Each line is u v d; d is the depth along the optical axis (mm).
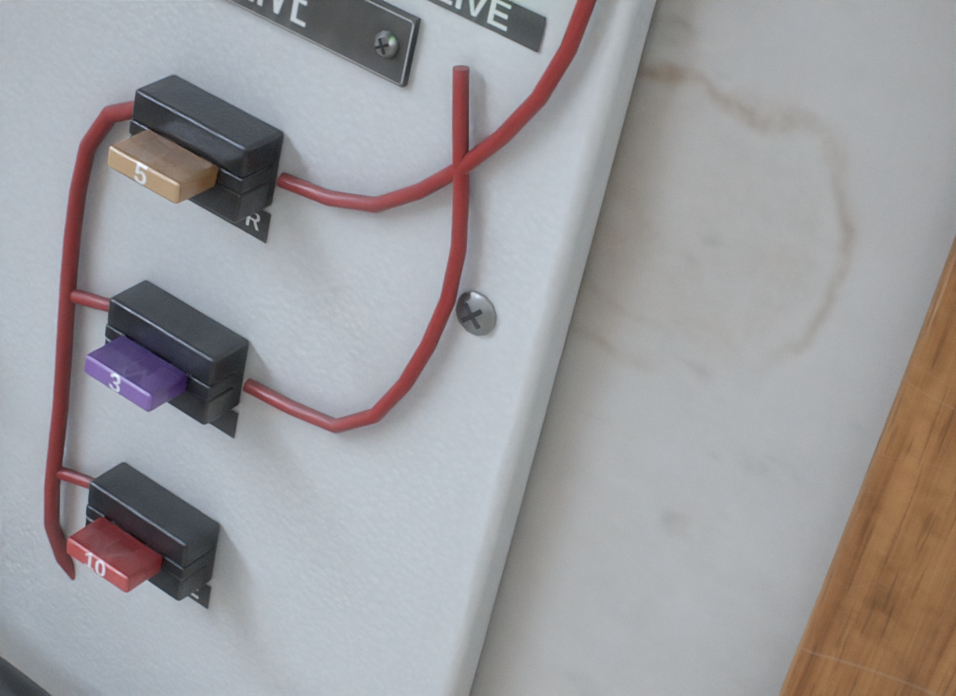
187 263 425
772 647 391
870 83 334
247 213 397
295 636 451
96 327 449
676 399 381
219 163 391
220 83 400
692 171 360
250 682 466
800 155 347
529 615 425
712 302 368
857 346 355
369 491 420
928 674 358
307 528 435
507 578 424
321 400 418
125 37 410
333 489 426
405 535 419
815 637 369
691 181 361
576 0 346
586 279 383
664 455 388
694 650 403
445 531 412
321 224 399
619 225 374
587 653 419
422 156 378
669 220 367
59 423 463
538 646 426
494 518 404
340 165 390
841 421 363
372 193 389
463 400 396
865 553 356
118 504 449
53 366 463
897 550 352
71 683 508
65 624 499
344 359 409
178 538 443
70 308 446
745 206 357
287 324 415
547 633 424
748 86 347
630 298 379
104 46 415
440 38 365
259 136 391
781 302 360
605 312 383
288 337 416
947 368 332
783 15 338
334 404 416
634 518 398
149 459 456
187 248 423
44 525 479
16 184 447
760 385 369
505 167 368
